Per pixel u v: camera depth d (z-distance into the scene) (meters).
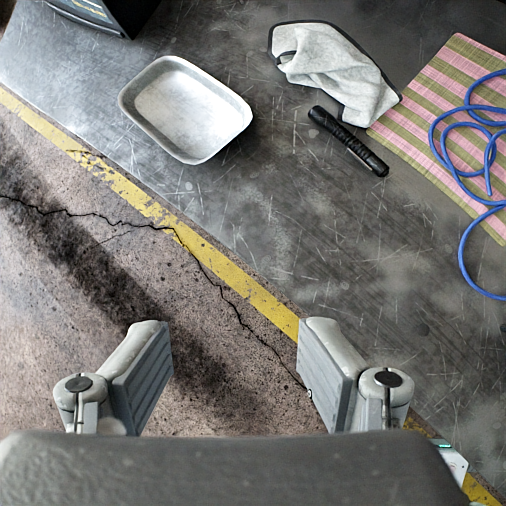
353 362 0.097
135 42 0.534
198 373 1.485
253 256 0.507
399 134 0.435
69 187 1.603
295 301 0.497
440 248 0.438
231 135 0.488
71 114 0.578
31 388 1.748
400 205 0.448
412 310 0.455
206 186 0.518
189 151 0.507
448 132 0.413
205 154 0.501
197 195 0.523
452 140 0.413
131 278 1.537
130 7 0.479
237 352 1.437
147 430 1.570
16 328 1.750
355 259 0.471
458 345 0.440
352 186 0.464
